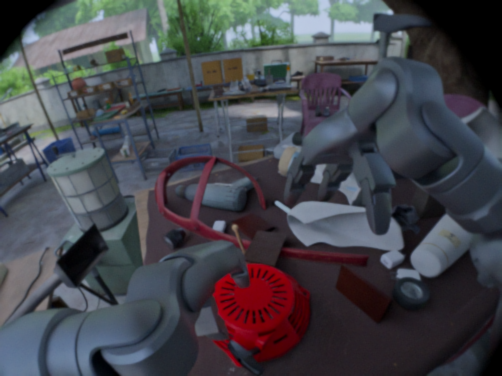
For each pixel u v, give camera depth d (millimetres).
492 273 184
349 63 4832
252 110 4928
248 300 433
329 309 456
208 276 229
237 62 3207
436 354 360
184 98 5934
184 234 635
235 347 370
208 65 3239
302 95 2725
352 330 418
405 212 609
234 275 365
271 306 444
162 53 5271
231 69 3259
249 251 538
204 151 3177
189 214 748
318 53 5259
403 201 687
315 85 2879
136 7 13681
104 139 3778
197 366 399
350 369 368
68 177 1130
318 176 822
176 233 618
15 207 2837
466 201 173
